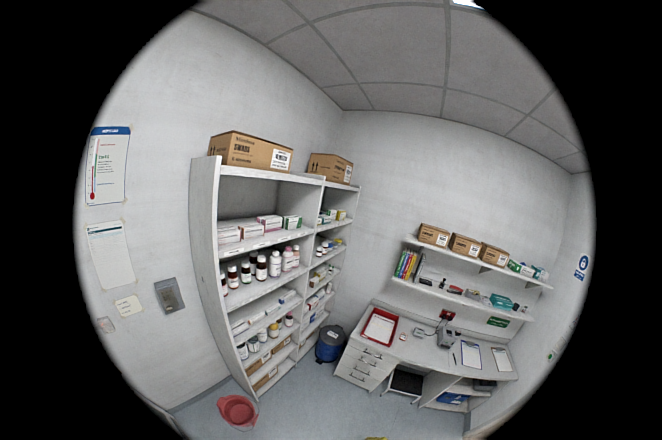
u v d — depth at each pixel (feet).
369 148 4.498
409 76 2.211
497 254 2.623
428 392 3.136
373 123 4.312
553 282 1.696
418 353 3.053
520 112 1.368
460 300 3.055
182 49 0.715
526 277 2.095
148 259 1.395
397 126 4.000
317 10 0.968
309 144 3.953
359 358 3.657
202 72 1.224
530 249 2.447
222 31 0.974
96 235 0.558
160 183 1.412
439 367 2.532
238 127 2.224
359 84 2.982
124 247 1.011
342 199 4.919
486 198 3.115
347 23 1.212
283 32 1.424
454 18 0.527
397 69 2.115
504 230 2.910
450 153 3.439
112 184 0.727
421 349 3.177
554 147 1.235
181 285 1.958
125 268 1.017
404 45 1.433
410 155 3.979
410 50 1.503
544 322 1.471
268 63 2.032
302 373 4.273
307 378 4.108
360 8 0.874
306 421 2.497
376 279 4.893
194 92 1.310
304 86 3.027
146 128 0.946
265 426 2.000
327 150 4.714
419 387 3.332
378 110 4.127
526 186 2.390
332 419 2.677
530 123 1.384
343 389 3.854
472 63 1.144
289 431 2.041
